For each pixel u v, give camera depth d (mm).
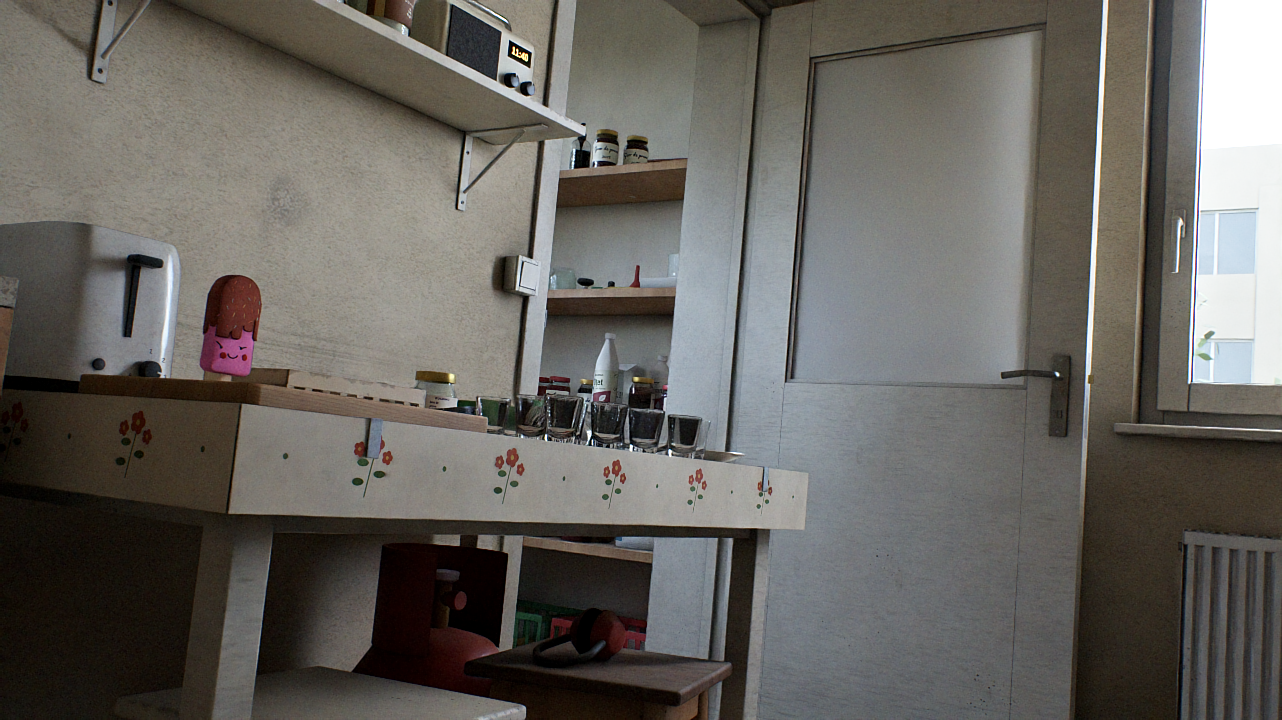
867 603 2845
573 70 4347
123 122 1639
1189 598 2496
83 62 1589
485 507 1225
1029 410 2686
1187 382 2741
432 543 2169
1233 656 2442
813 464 2981
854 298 3001
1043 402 2671
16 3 1512
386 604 1823
